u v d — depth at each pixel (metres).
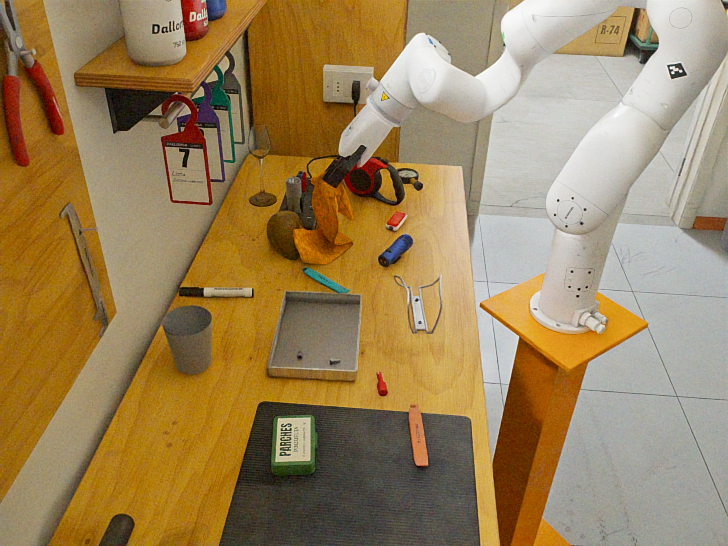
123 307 1.031
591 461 2.067
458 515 0.855
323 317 1.173
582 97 4.697
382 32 1.604
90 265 0.862
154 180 1.126
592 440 2.137
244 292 1.208
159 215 1.160
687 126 4.326
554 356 1.135
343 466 0.912
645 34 5.258
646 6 0.890
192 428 0.961
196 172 1.062
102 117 0.917
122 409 0.986
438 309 1.208
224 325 1.151
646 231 3.219
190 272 1.275
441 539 0.826
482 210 3.331
